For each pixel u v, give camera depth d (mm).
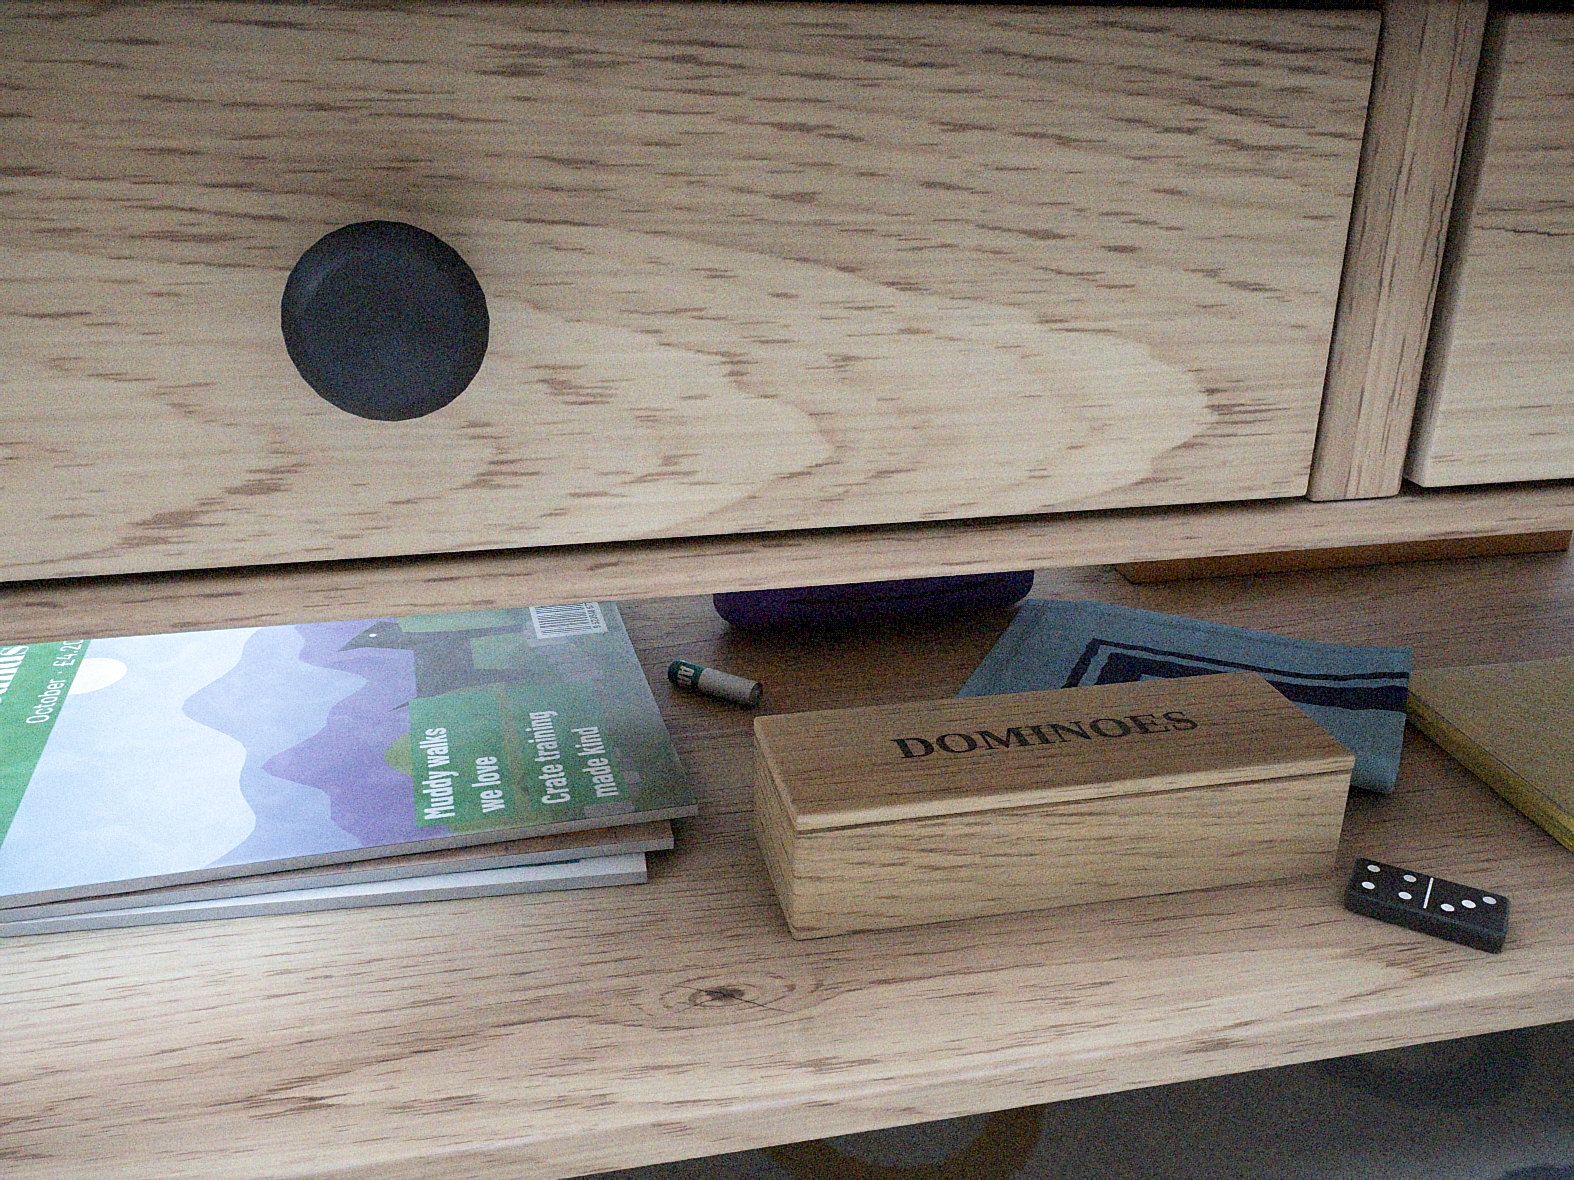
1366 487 327
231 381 261
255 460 267
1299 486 319
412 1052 391
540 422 276
